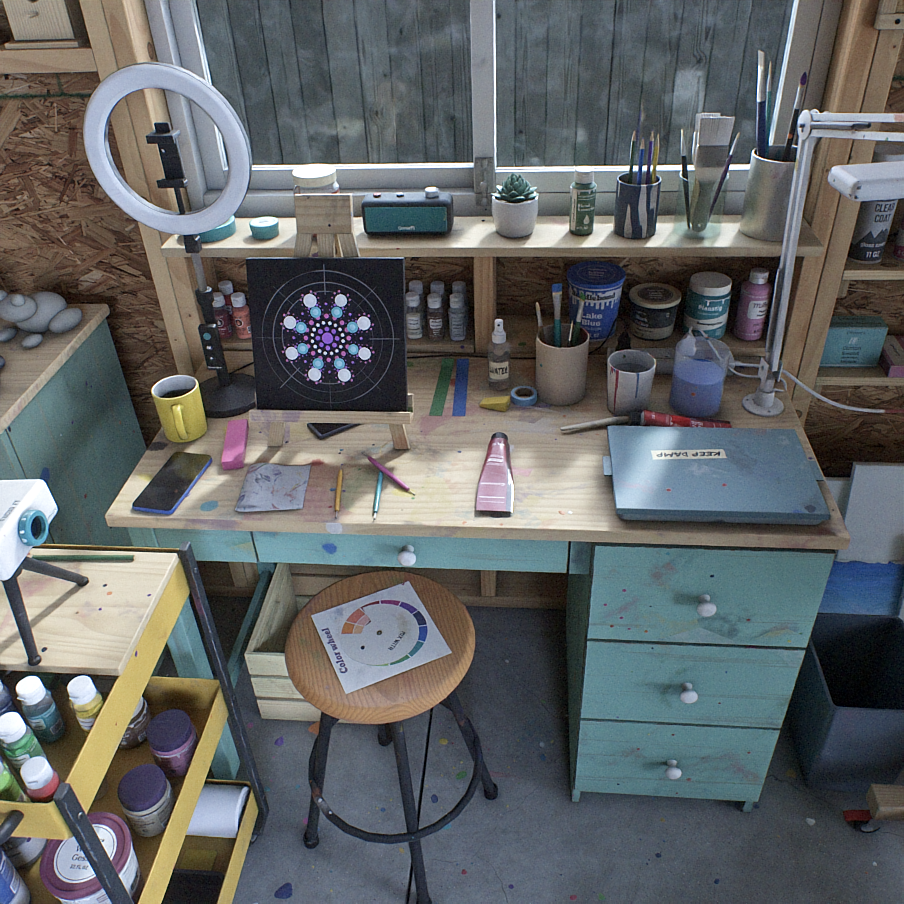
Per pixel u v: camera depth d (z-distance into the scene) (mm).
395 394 1380
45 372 1516
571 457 1409
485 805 1725
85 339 1649
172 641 1536
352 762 1817
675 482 1298
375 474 1393
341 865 1636
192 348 1784
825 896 1552
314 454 1445
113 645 1077
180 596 1233
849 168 877
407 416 1372
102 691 1120
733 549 1261
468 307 1824
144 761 1378
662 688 1460
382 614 1419
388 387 1378
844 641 1756
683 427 1415
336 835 1685
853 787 1700
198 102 1258
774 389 1488
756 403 1498
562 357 1475
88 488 1699
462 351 1733
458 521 1289
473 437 1467
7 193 1766
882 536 1840
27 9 1441
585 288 1642
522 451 1428
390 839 1459
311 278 1337
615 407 1495
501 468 1358
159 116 1539
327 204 1313
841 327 1666
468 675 1993
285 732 1886
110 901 1038
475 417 1517
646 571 1301
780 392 1543
